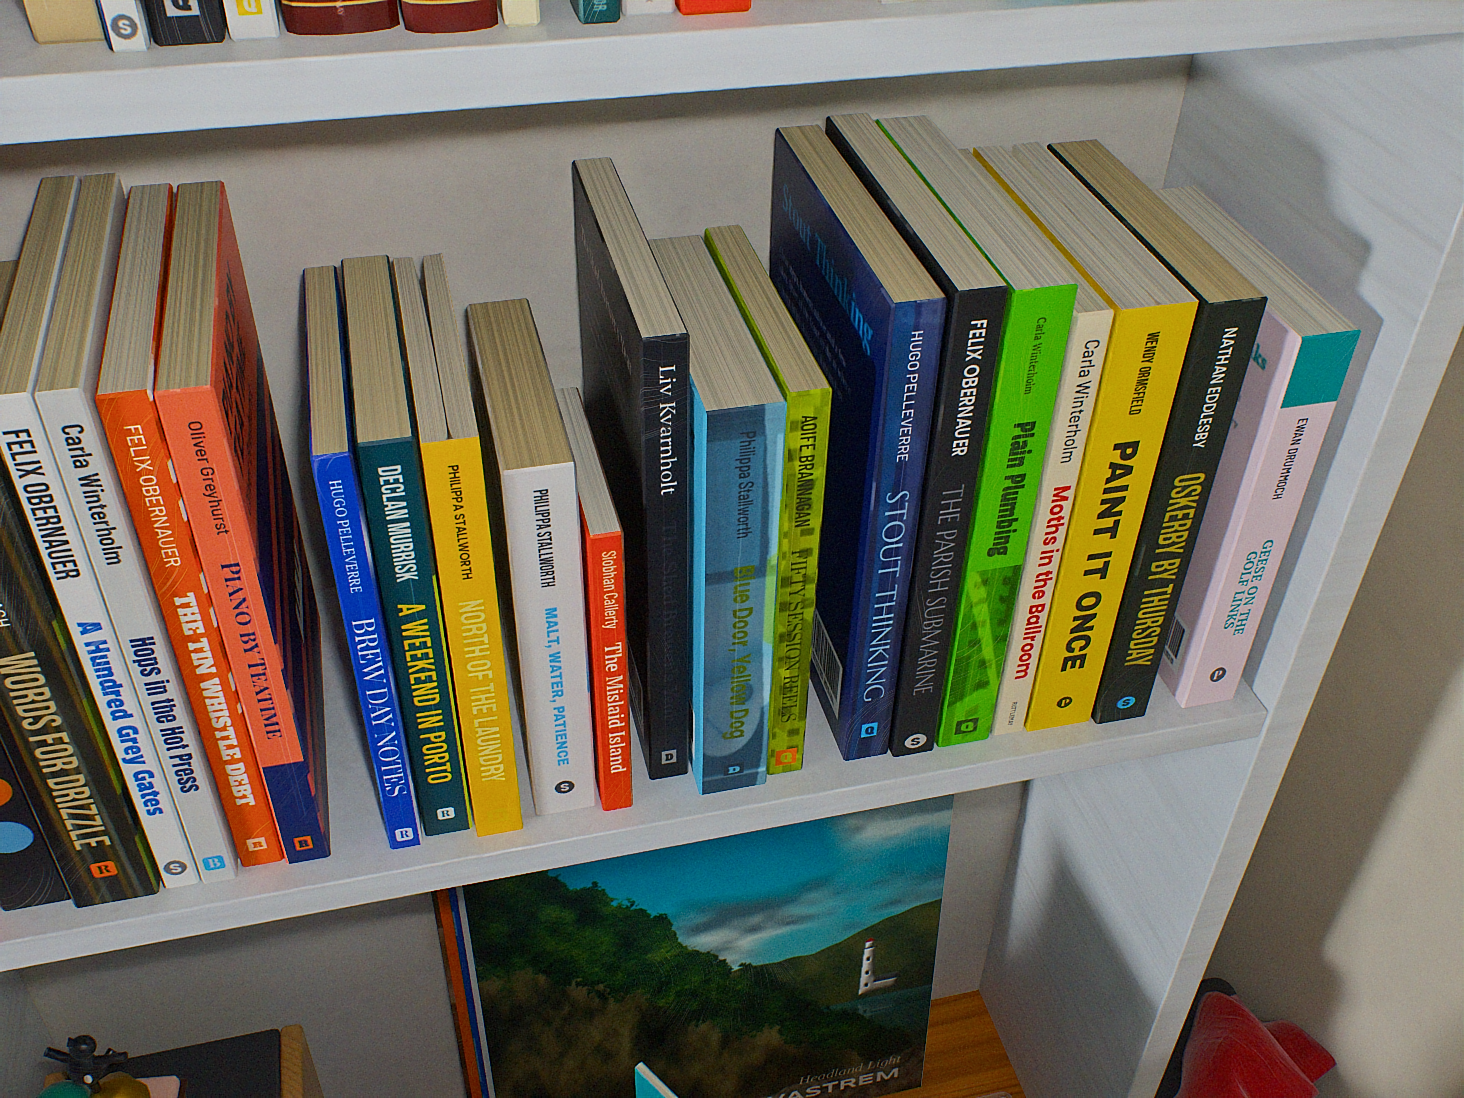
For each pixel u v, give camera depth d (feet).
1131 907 2.813
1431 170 1.725
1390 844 2.904
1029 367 1.736
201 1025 3.066
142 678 1.688
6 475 1.497
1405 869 2.868
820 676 2.198
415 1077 3.389
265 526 1.766
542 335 2.212
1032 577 1.979
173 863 1.900
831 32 1.362
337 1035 3.209
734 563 1.806
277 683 1.755
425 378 1.680
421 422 1.610
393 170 1.988
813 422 1.713
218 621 1.677
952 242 1.731
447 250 2.083
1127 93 2.200
